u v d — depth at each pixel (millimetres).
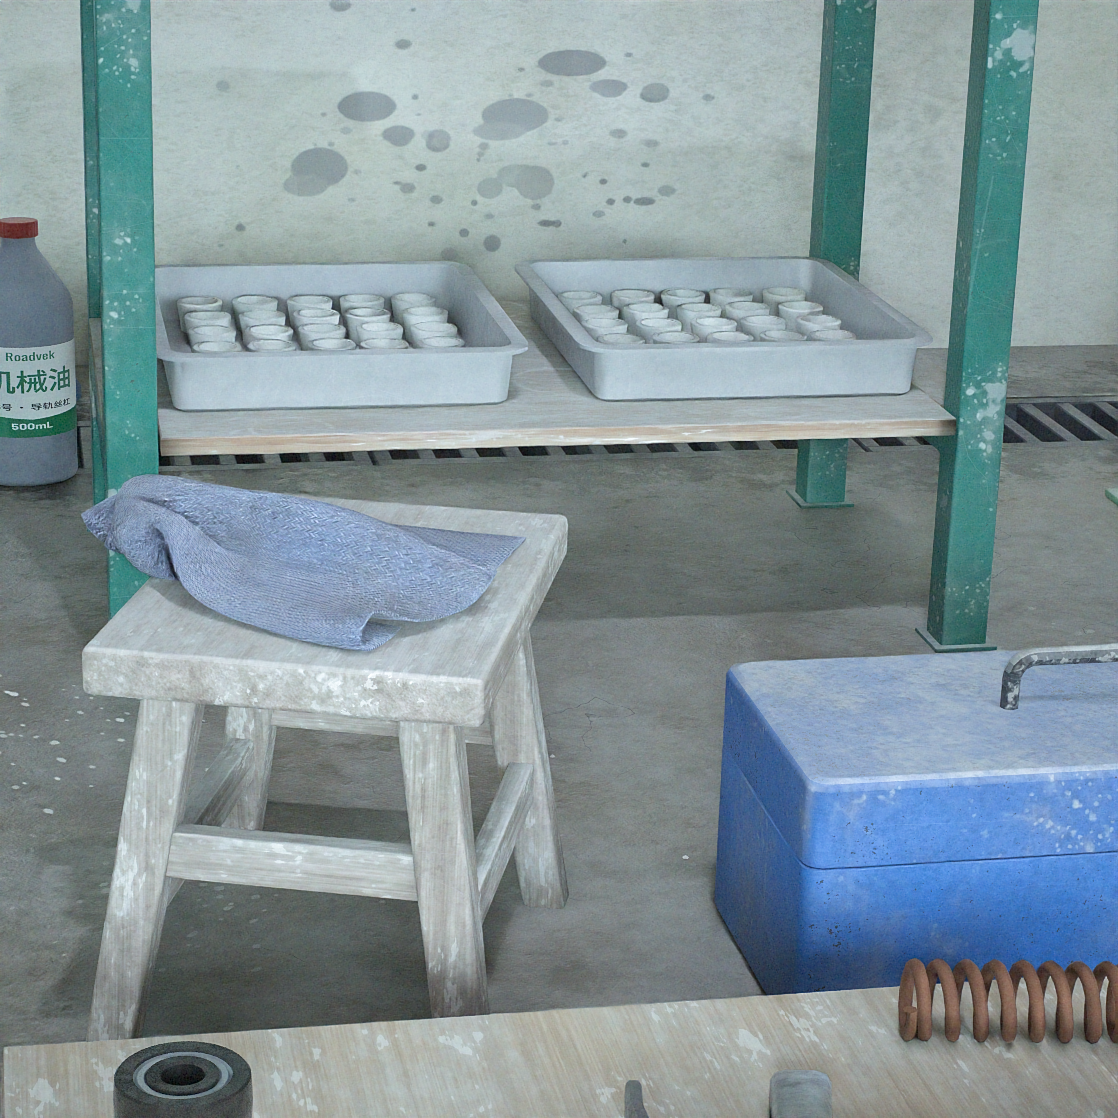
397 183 3029
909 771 1531
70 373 2572
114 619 1471
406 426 2082
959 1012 1267
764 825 1610
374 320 2298
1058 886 1562
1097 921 1575
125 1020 1501
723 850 1709
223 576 1513
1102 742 1581
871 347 2174
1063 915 1569
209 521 1551
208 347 2197
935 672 1685
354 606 1488
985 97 2074
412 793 1453
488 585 1494
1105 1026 1304
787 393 2190
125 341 2002
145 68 1941
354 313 2323
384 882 1472
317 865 1475
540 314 2380
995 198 2102
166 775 1472
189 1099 1166
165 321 2375
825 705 1625
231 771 1662
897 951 1555
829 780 1516
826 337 2302
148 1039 1264
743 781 1655
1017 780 1535
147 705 1467
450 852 1456
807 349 2164
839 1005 1317
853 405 2181
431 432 2071
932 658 1709
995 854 1547
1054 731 1595
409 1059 1254
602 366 2153
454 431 2075
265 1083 1229
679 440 2114
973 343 2137
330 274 2399
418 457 2722
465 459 2713
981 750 1564
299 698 1416
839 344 2170
